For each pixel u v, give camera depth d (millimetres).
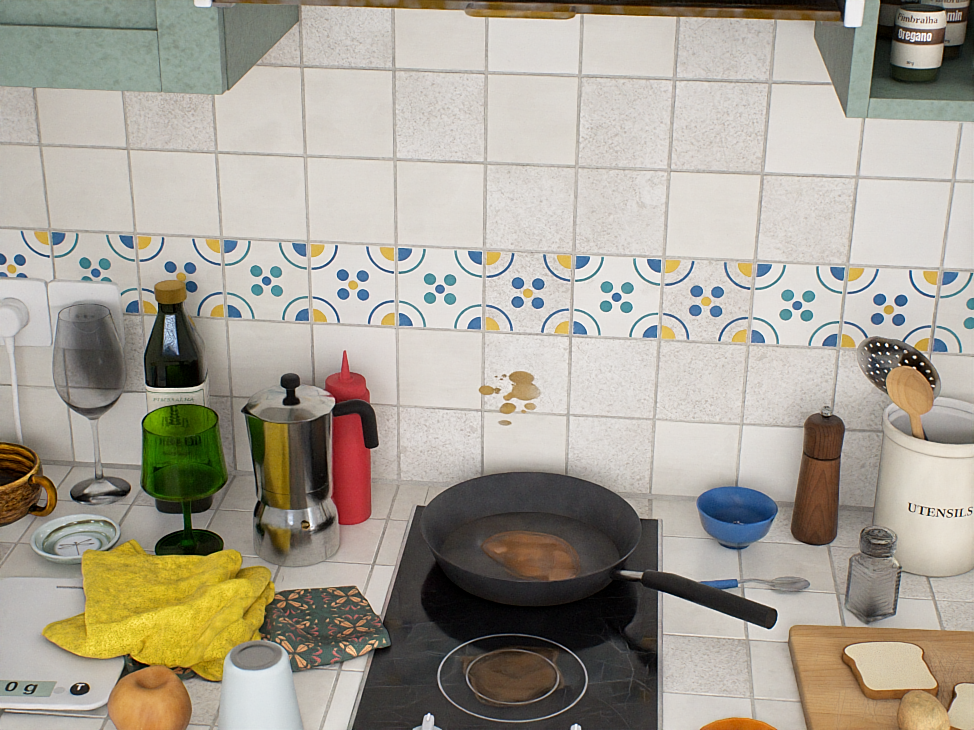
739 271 1769
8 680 1513
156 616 1554
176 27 1394
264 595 1655
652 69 1690
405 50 1708
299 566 1738
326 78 1729
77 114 1774
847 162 1708
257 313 1848
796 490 1799
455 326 1830
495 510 1830
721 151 1717
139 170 1793
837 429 1743
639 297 1793
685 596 1585
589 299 1800
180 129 1769
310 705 1511
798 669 1542
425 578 1710
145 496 1883
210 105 1754
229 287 1839
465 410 1873
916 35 1384
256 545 1753
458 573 1659
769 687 1546
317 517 1728
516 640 1604
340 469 1795
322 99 1739
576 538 1781
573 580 1630
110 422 1926
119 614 1571
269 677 1385
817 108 1689
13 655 1551
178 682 1436
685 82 1691
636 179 1739
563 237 1774
